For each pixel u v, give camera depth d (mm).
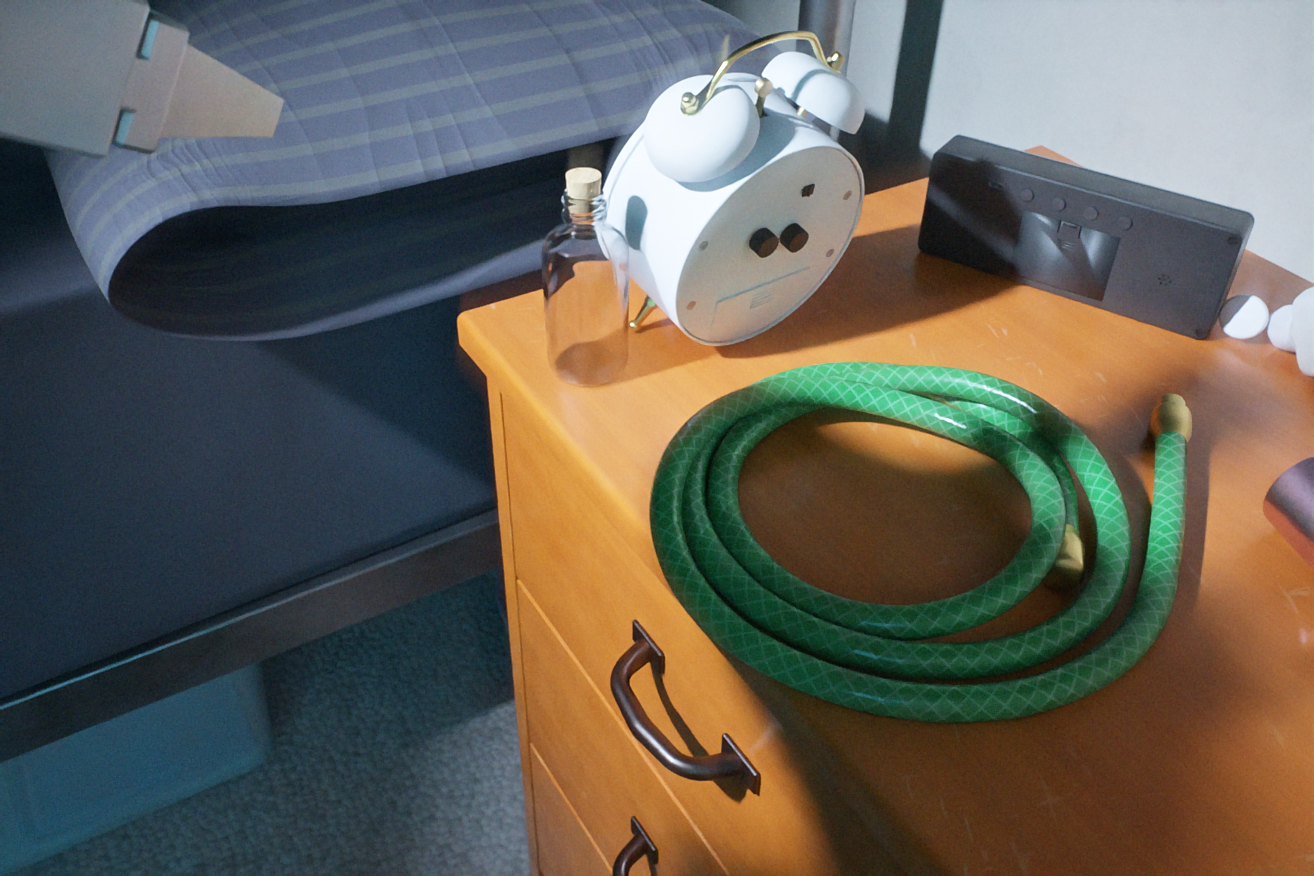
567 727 718
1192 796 389
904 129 953
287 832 987
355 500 842
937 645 422
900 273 650
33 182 759
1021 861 369
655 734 508
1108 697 421
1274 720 414
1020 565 437
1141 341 601
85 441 715
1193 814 384
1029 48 818
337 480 826
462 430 862
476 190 759
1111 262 606
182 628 816
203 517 783
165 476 755
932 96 914
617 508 503
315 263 701
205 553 797
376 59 692
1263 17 668
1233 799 388
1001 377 574
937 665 417
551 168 786
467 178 768
